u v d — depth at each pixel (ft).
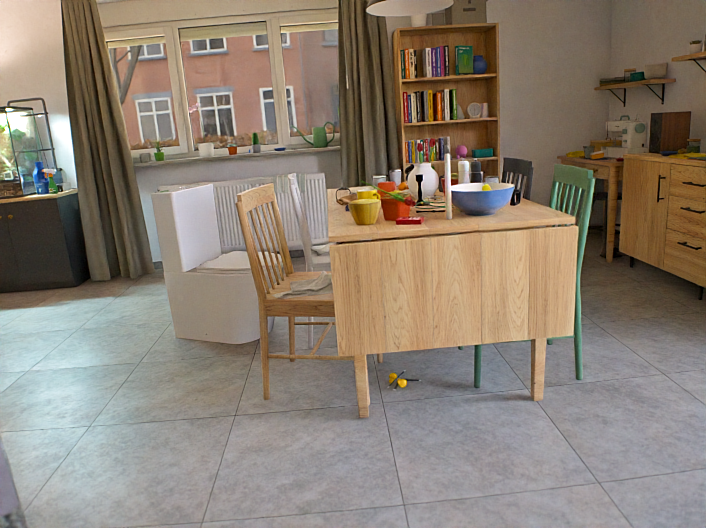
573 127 14.719
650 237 10.737
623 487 4.969
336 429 6.393
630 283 10.855
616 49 13.925
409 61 13.217
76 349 9.508
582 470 5.275
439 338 5.969
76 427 6.810
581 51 14.184
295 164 14.616
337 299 5.786
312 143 14.181
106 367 8.640
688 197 9.419
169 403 7.306
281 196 14.466
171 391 7.658
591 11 13.919
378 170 13.749
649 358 7.530
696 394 6.461
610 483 5.044
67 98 12.842
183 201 9.148
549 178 15.068
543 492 5.014
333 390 7.362
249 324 9.177
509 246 5.726
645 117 12.939
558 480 5.163
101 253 13.793
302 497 5.222
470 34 13.830
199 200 9.554
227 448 6.149
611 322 8.938
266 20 13.888
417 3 7.665
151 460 5.998
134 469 5.844
